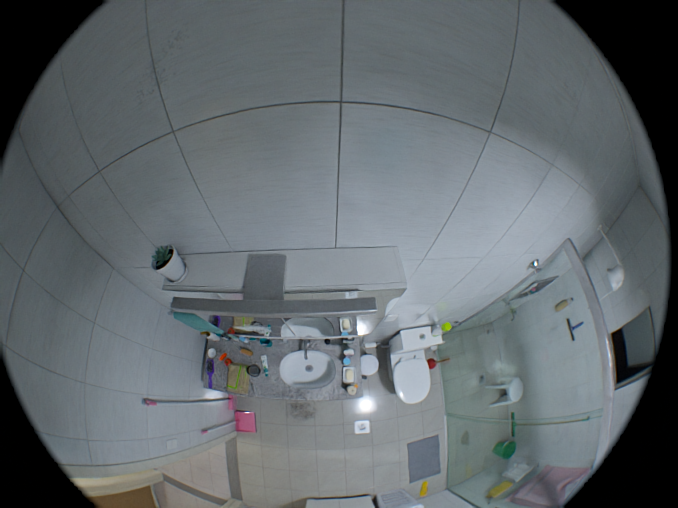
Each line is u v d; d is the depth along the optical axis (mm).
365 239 519
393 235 509
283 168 335
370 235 506
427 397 1697
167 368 863
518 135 230
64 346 198
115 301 572
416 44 146
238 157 304
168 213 387
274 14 110
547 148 224
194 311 399
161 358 836
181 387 937
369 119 262
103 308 484
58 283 232
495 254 613
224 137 267
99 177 235
